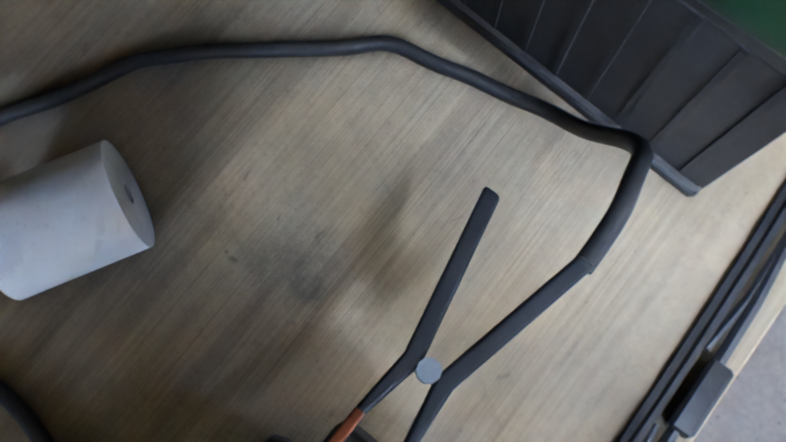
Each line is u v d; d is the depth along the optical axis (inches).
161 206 18.83
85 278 18.45
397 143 19.13
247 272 18.44
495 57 19.62
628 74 16.66
